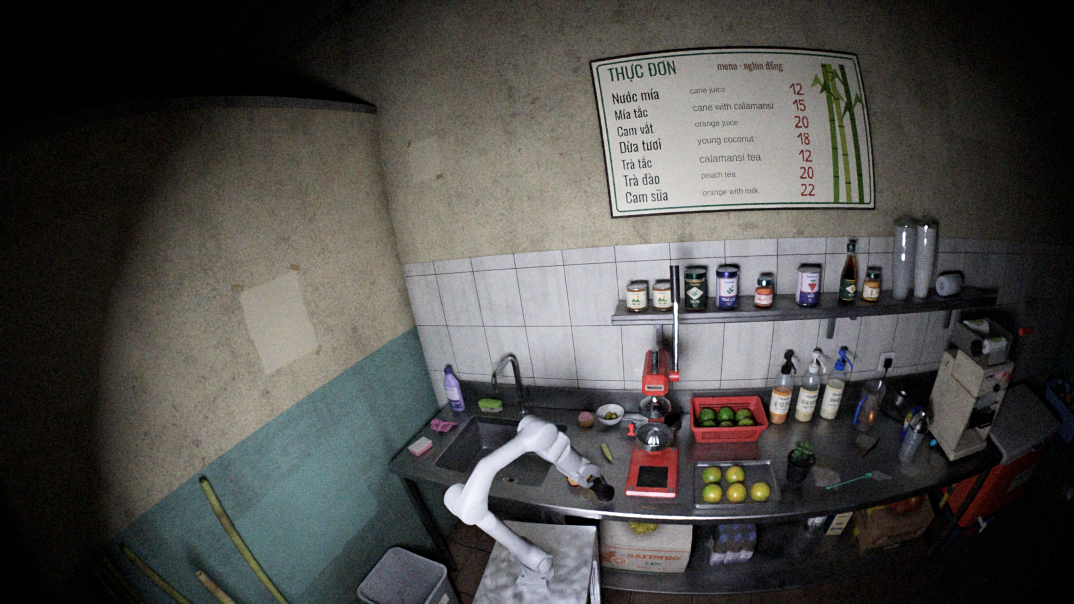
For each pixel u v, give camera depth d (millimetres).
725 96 969
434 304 1630
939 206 754
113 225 442
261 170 921
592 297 1366
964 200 681
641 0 950
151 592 292
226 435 761
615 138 1141
